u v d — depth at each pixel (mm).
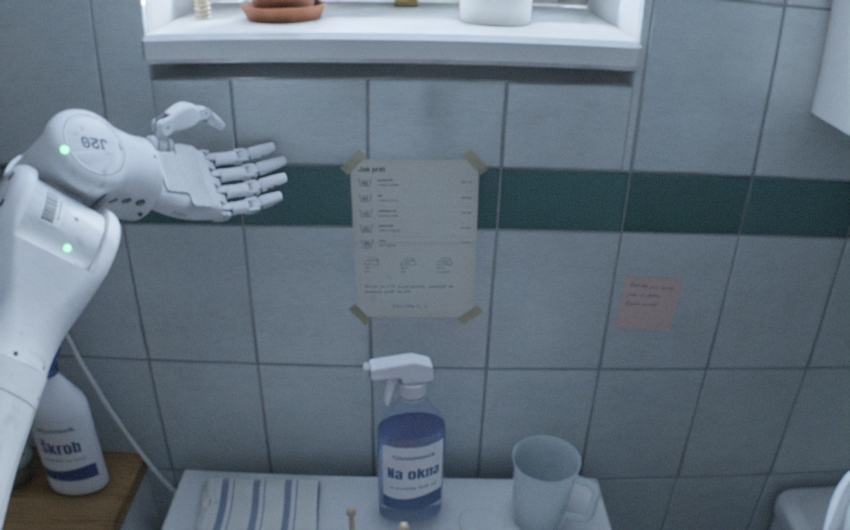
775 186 823
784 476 1041
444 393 963
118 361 945
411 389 820
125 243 864
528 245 861
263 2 783
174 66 836
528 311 904
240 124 794
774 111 781
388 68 825
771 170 814
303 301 898
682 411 979
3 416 457
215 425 993
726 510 1073
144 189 619
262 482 946
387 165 815
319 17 816
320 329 917
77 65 761
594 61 737
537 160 812
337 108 785
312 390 962
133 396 972
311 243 861
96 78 768
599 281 884
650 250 863
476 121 792
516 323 912
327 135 800
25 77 766
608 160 811
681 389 961
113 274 883
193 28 762
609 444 1006
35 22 738
